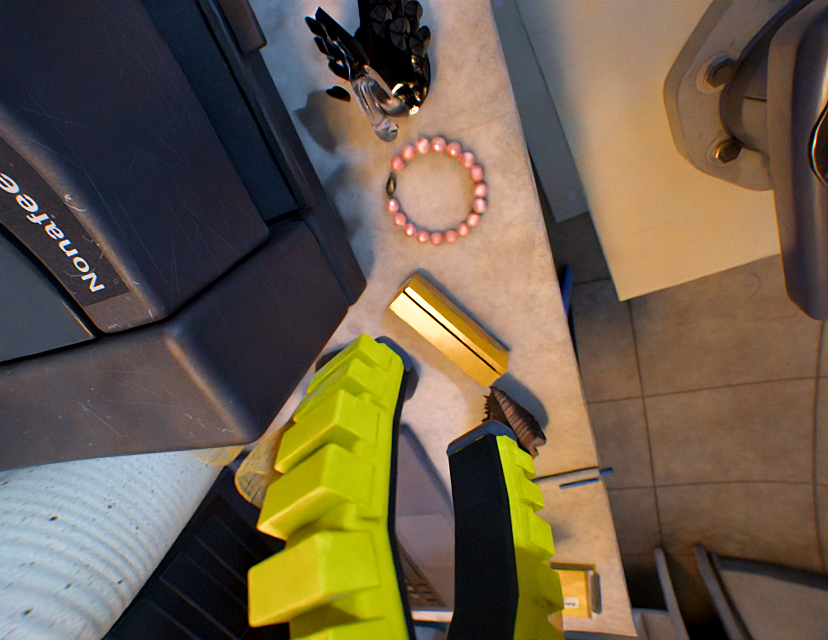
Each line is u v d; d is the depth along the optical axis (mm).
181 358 178
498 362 327
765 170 360
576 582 491
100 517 289
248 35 218
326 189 307
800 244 265
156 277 167
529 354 345
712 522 1453
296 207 265
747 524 1421
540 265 302
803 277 275
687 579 1651
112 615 295
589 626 555
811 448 1208
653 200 434
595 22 367
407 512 472
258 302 215
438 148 266
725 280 1009
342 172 298
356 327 370
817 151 234
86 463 305
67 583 269
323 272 273
